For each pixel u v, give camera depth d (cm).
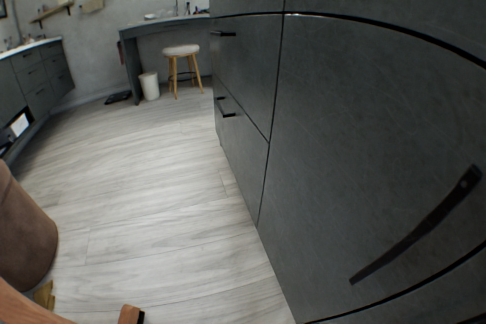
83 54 144.2
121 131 126.5
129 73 135.7
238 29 37.7
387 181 13.7
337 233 22.0
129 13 135.9
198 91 178.4
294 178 30.7
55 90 125.5
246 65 39.1
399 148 11.9
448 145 7.8
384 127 12.9
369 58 12.0
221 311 51.7
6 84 61.3
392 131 12.2
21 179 89.1
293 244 35.8
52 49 109.1
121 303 49.9
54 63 117.3
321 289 27.3
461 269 6.9
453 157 7.6
